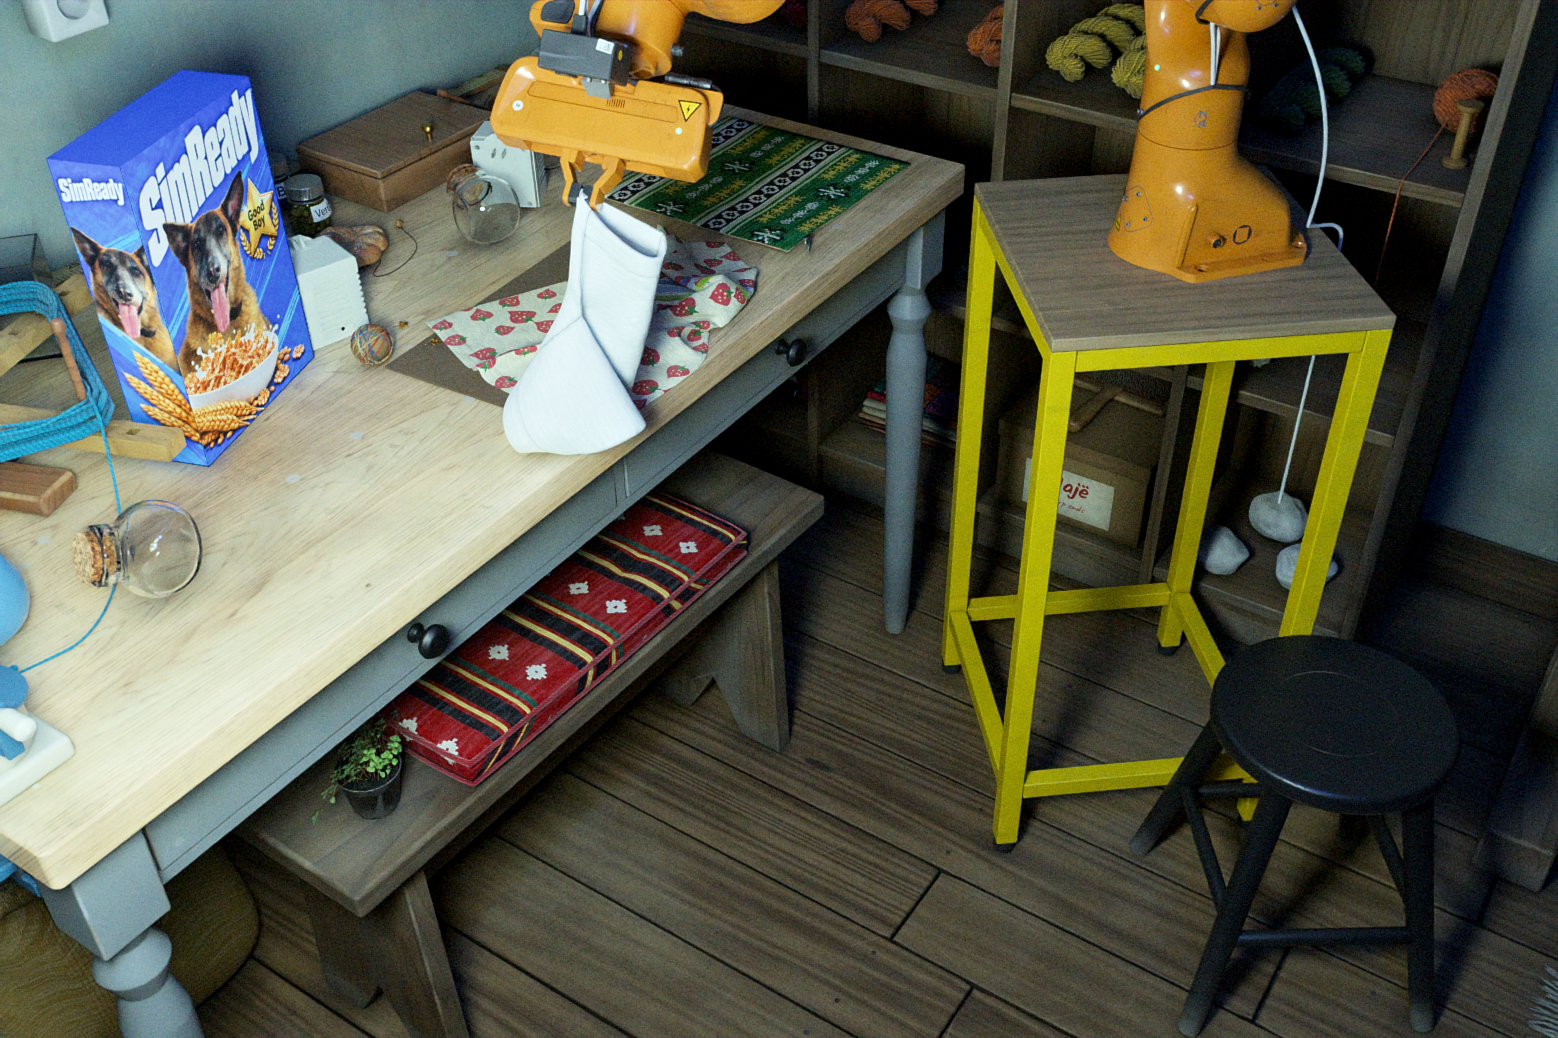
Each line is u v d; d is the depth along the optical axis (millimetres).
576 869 2110
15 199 1727
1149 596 2358
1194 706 2349
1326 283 1713
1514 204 2174
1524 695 2364
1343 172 1960
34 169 1734
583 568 1884
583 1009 1933
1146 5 1647
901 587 2421
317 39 2001
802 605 2548
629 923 2036
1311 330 1652
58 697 1236
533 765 1726
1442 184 1912
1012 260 1769
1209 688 2381
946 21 2396
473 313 1712
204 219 1425
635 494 1683
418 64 2163
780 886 2082
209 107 1409
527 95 1381
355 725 1411
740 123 2131
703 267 1792
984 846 2134
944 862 2112
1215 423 2169
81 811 1139
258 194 1505
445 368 1624
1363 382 1702
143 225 1341
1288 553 2399
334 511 1430
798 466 2827
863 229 1879
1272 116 2008
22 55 1680
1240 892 1787
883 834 2153
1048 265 1755
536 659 1752
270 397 1577
